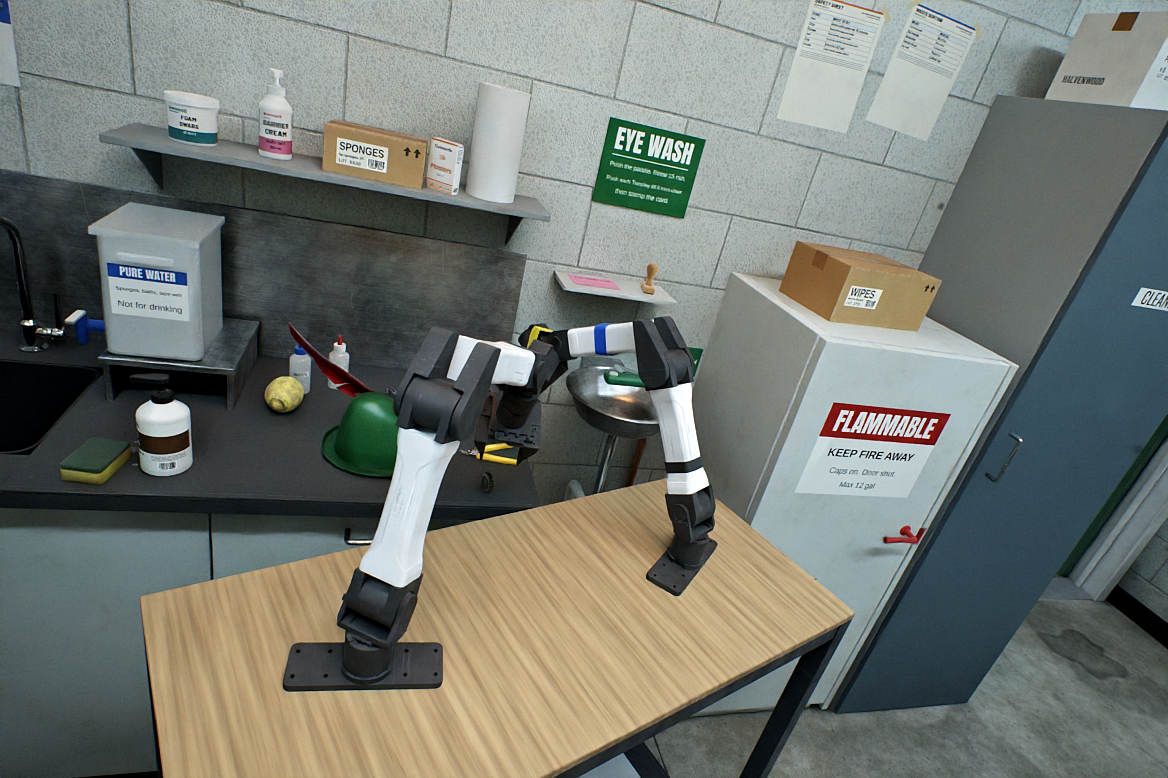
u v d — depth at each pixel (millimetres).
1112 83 1524
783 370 1566
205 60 1323
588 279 1695
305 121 1416
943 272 1900
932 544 1858
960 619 2075
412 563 824
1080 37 1601
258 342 1604
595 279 1711
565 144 1571
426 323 1685
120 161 1370
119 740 1381
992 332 1731
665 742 1937
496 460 1425
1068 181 1571
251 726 768
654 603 1113
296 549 1260
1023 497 1853
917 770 2051
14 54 1243
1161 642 2978
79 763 1384
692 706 971
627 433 1581
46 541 1128
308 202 1494
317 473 1253
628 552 1221
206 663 827
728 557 1278
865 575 1862
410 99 1445
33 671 1247
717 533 1343
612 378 1628
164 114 1349
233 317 1562
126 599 1221
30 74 1267
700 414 1943
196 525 1183
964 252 1837
